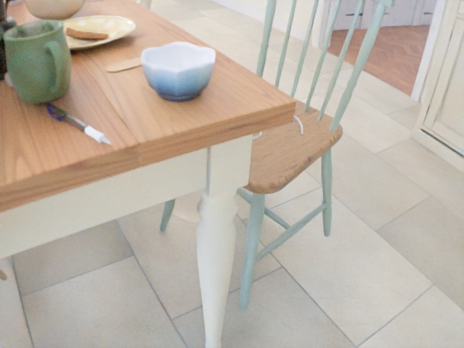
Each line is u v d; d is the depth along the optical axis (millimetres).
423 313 1069
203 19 3410
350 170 1651
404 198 1518
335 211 1434
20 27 425
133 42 628
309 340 997
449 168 1721
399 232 1357
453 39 1536
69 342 926
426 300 1109
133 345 947
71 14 735
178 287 1118
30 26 435
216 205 600
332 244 1297
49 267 1123
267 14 1078
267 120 471
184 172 513
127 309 1037
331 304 1097
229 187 572
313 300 1110
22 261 1126
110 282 1107
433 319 1049
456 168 1726
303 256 1248
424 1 3917
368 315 1066
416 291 1139
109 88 480
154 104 449
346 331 1021
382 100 2262
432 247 1299
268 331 1016
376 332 1020
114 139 385
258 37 3051
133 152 386
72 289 1068
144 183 484
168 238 1274
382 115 2099
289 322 1043
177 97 444
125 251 1212
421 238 1335
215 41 2900
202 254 673
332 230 1352
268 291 1128
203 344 971
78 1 718
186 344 968
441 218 1428
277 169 874
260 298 1106
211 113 439
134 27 635
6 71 495
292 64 2607
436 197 1535
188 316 1039
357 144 1827
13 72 404
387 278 1182
